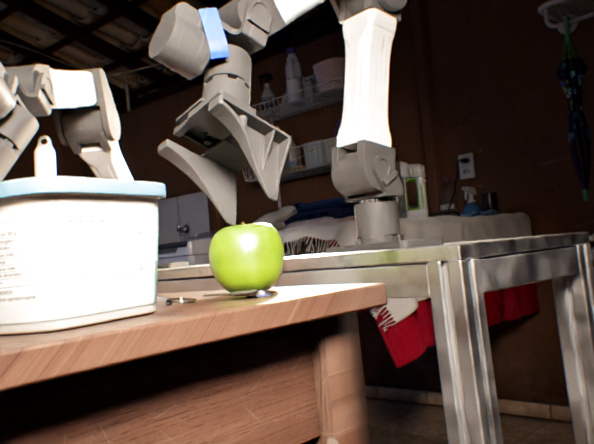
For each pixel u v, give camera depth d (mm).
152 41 763
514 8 2950
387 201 913
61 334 423
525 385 2963
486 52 3038
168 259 3633
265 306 513
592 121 2743
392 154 925
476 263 685
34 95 853
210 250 676
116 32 4356
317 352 605
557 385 2871
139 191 496
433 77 3221
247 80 776
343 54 3590
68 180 443
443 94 3187
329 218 3267
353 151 953
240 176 4177
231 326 484
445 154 3186
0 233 451
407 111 3324
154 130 4781
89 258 462
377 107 928
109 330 414
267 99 3767
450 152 3168
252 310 502
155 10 4122
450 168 3170
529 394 2953
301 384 592
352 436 612
